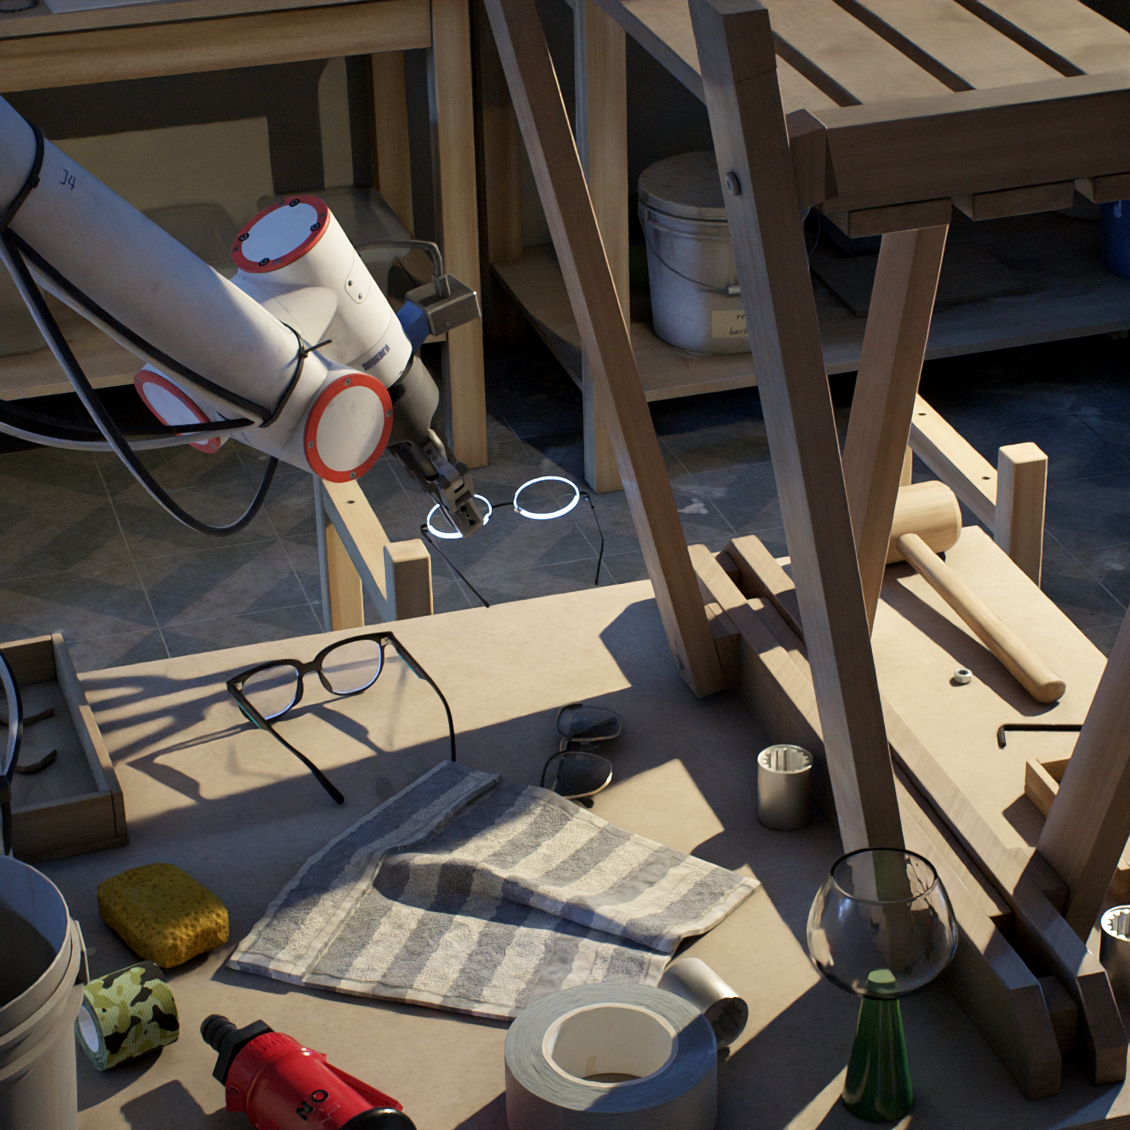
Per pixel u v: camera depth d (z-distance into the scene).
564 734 2.165
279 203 2.142
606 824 2.077
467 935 1.959
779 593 2.267
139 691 2.275
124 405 4.802
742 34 1.468
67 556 4.324
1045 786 2.073
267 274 2.093
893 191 1.562
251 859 2.060
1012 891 1.897
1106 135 1.586
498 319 4.949
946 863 1.927
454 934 1.961
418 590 2.448
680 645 2.219
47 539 4.375
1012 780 2.129
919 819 1.990
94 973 1.944
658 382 4.445
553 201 2.075
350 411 2.009
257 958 1.938
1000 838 2.061
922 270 2.162
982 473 2.685
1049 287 4.740
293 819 2.105
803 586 1.737
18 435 1.990
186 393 2.057
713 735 2.195
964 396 4.755
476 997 1.900
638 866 2.031
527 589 4.197
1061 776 2.107
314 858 2.043
